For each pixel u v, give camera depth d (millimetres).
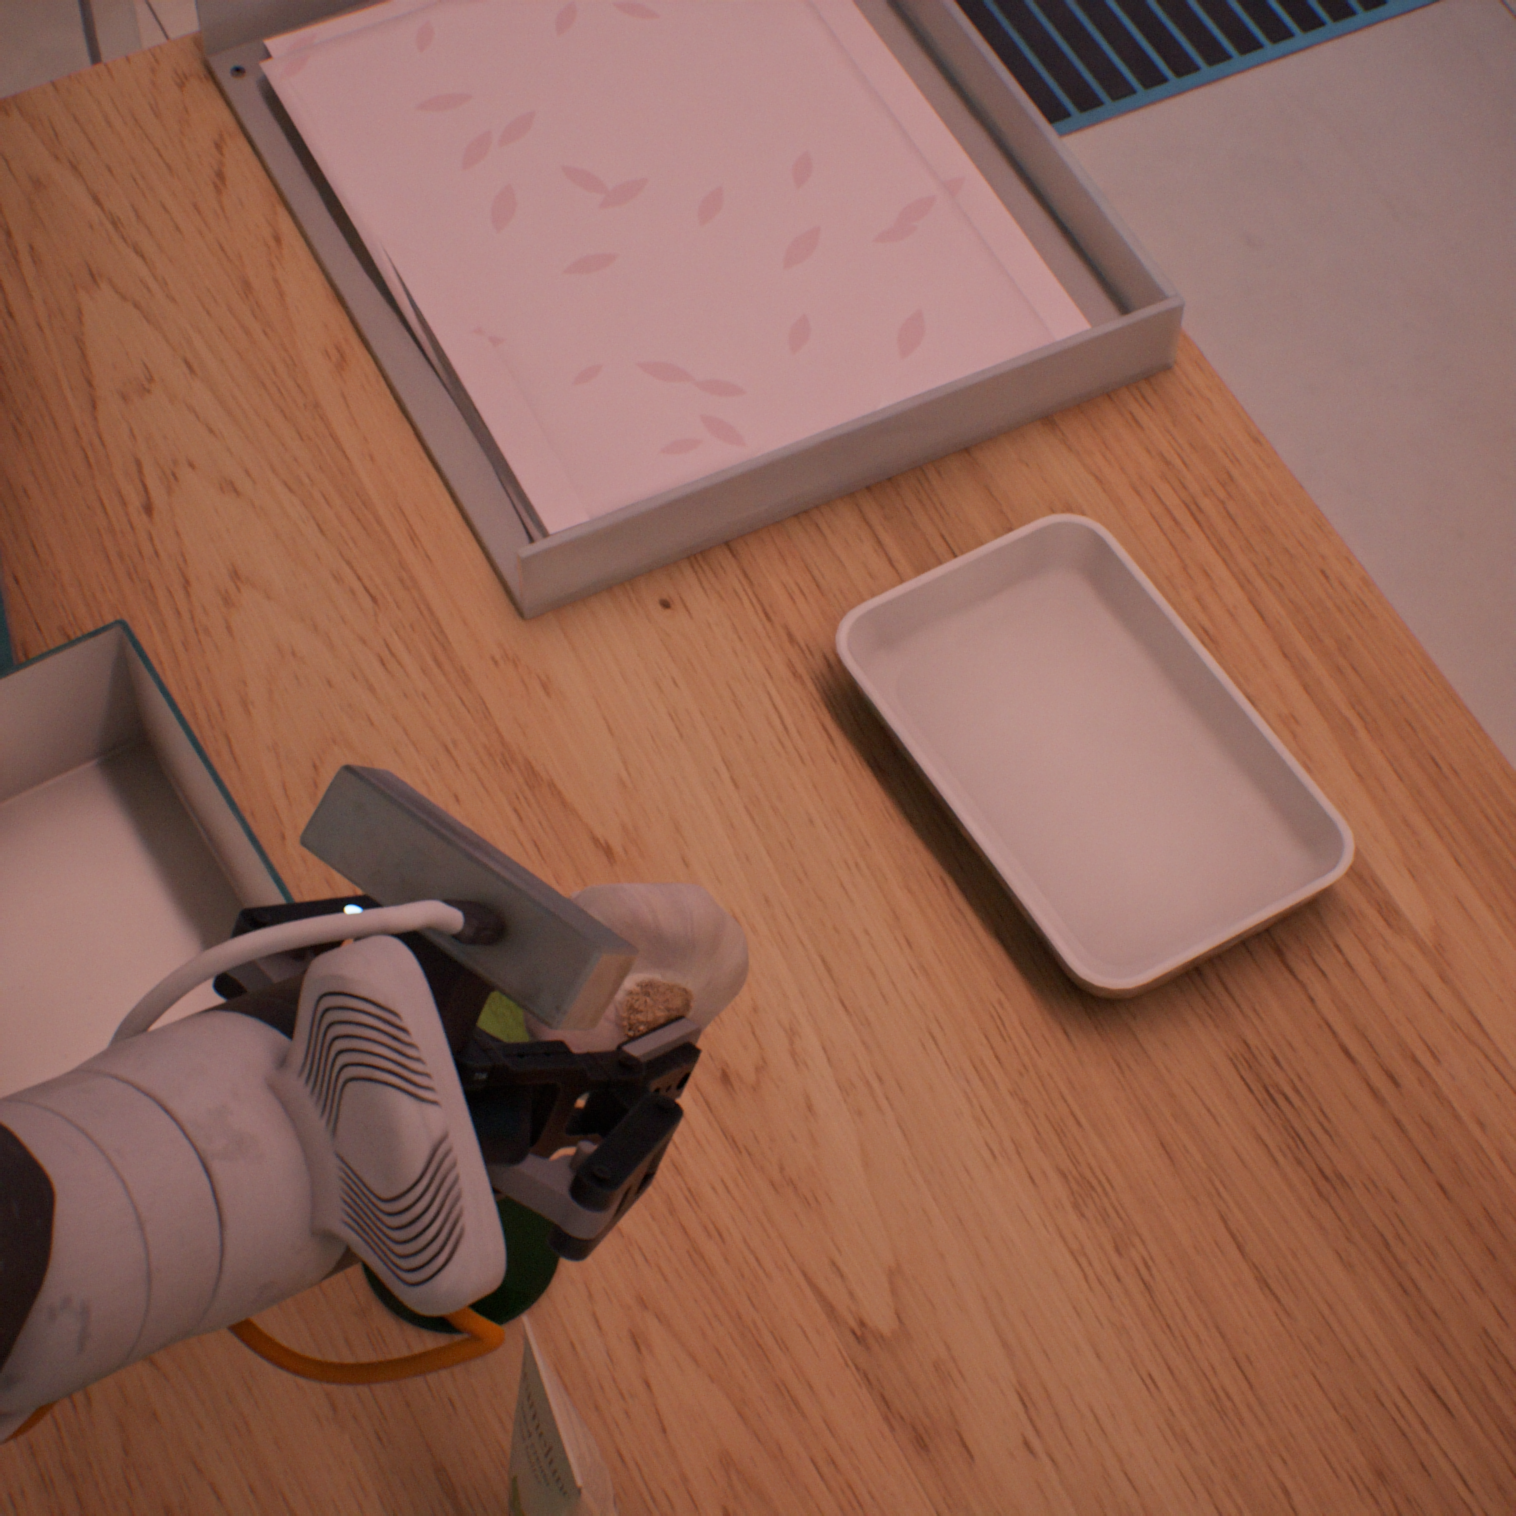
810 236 1388
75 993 1200
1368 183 2636
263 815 1247
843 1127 1177
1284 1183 1166
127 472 1338
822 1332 1133
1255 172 2641
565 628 1297
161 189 1424
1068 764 1258
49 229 1411
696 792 1255
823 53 1448
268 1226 801
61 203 1419
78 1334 753
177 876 1228
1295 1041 1198
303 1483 1101
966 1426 1115
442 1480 1102
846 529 1325
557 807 1251
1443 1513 1098
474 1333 823
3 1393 758
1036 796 1249
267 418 1354
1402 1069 1192
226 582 1308
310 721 1271
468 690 1280
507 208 1394
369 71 1439
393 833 869
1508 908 1230
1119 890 1227
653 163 1410
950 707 1272
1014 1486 1103
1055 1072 1190
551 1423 980
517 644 1292
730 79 1438
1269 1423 1116
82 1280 750
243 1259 797
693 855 1239
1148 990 1199
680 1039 965
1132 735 1265
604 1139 898
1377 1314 1138
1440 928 1225
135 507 1328
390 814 870
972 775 1254
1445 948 1220
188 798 1238
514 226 1388
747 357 1350
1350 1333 1134
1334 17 2734
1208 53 2708
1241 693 1246
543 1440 987
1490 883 1236
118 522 1324
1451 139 2664
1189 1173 1168
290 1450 1107
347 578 1309
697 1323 1135
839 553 1318
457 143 1415
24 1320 742
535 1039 970
